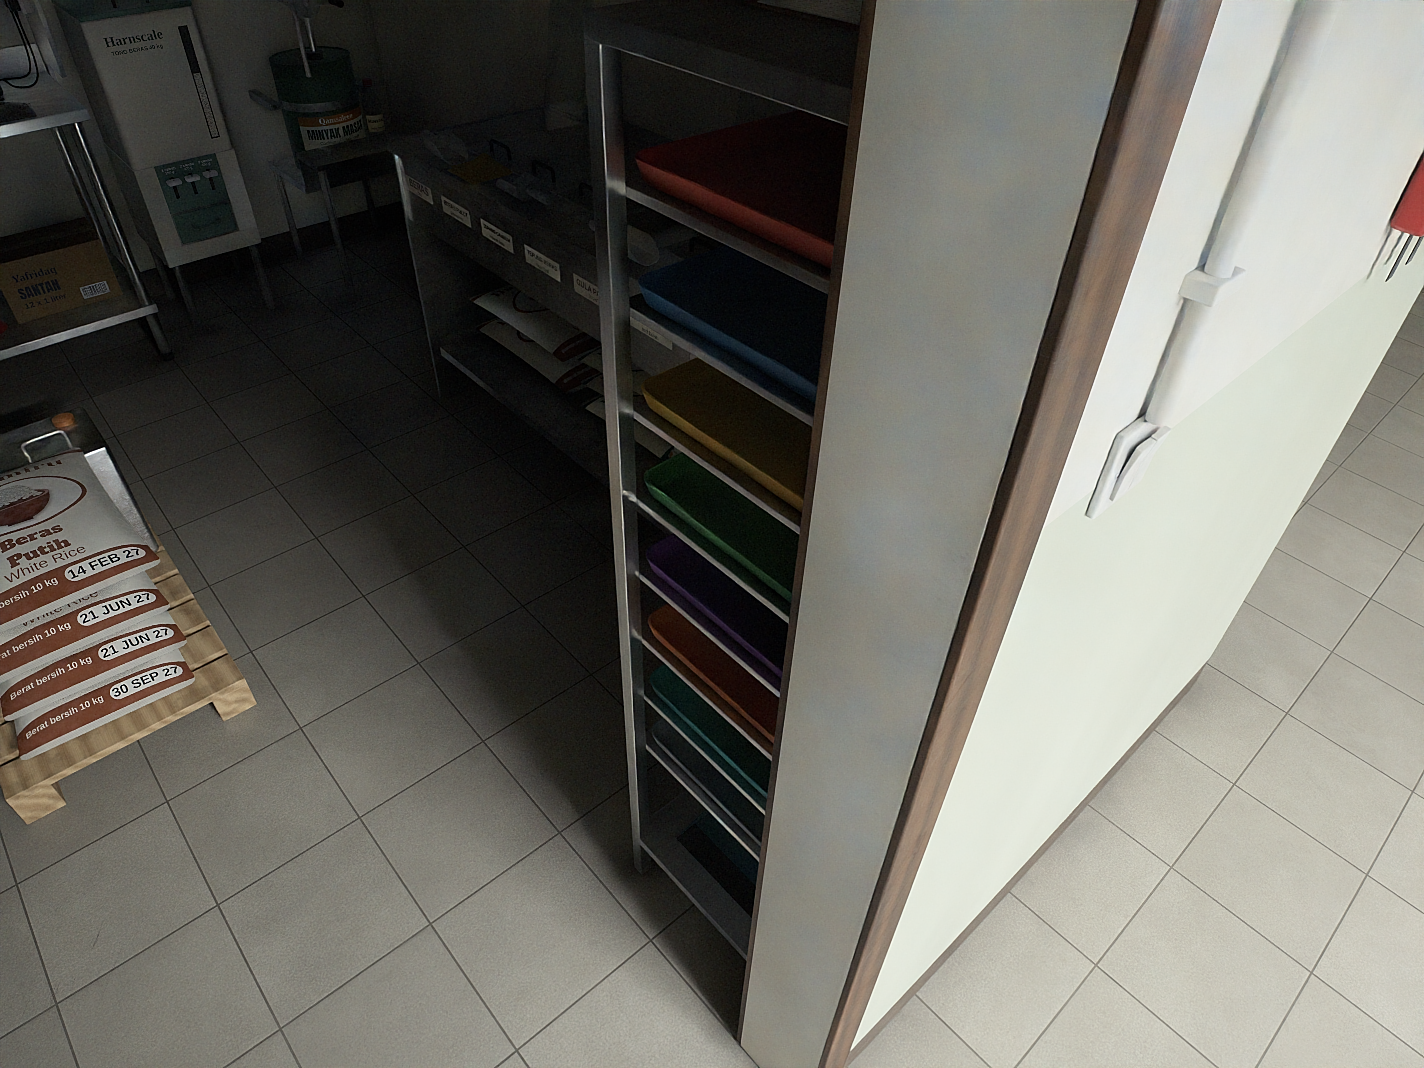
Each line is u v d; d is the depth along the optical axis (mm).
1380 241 1038
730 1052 1539
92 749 1844
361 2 3518
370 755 1972
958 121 488
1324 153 705
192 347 3262
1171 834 1881
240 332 3352
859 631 761
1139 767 2007
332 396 3039
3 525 1725
